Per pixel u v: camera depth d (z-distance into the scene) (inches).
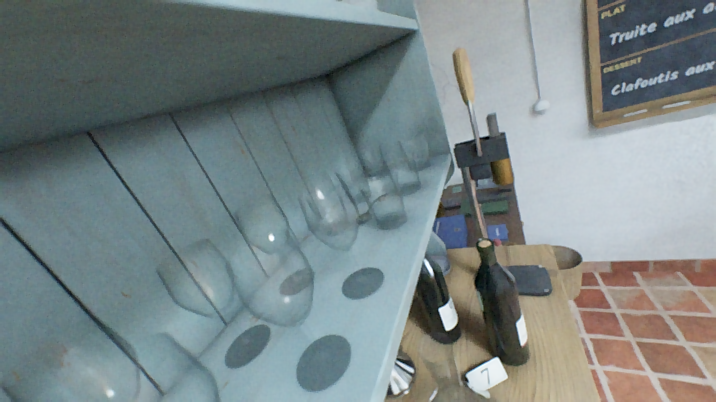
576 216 62.92
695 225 54.76
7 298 10.07
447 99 62.34
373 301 13.84
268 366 12.67
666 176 53.00
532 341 23.56
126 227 13.41
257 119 21.71
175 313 14.65
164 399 13.31
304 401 10.45
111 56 6.73
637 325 53.56
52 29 4.92
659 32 44.06
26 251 10.63
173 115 16.18
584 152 56.51
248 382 12.28
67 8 4.57
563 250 65.21
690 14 41.95
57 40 5.28
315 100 29.06
